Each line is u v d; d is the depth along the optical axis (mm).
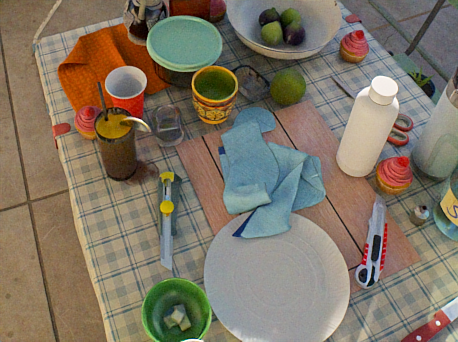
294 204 884
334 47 1168
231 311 757
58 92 1102
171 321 738
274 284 785
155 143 997
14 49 2265
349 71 1112
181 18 1137
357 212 868
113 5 2460
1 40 2315
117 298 782
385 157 949
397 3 2389
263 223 847
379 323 733
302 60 1143
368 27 2277
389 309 747
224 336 734
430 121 858
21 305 1460
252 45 1102
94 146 997
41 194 1735
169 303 765
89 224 877
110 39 1198
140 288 793
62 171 1801
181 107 1060
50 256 1573
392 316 739
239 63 1144
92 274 814
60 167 1813
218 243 833
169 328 735
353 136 855
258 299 769
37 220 1665
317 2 1224
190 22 1130
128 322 754
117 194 918
